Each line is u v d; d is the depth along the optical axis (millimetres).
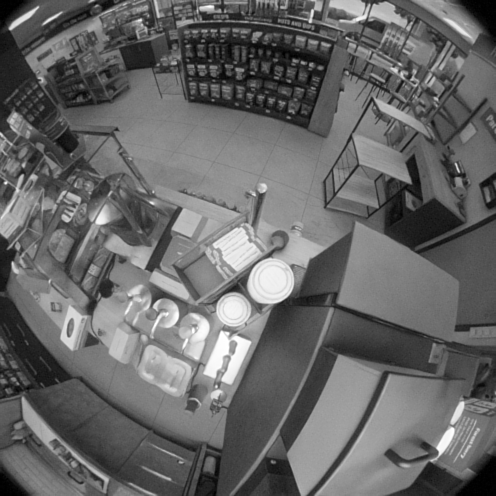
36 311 1573
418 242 1692
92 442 661
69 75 2042
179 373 647
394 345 236
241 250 436
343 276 257
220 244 433
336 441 138
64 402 851
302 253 877
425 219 1354
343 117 2583
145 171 2160
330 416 150
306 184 2101
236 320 430
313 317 305
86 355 1483
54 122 377
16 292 1619
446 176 1151
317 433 143
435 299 238
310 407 174
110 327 757
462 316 821
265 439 207
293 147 2281
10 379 615
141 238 618
